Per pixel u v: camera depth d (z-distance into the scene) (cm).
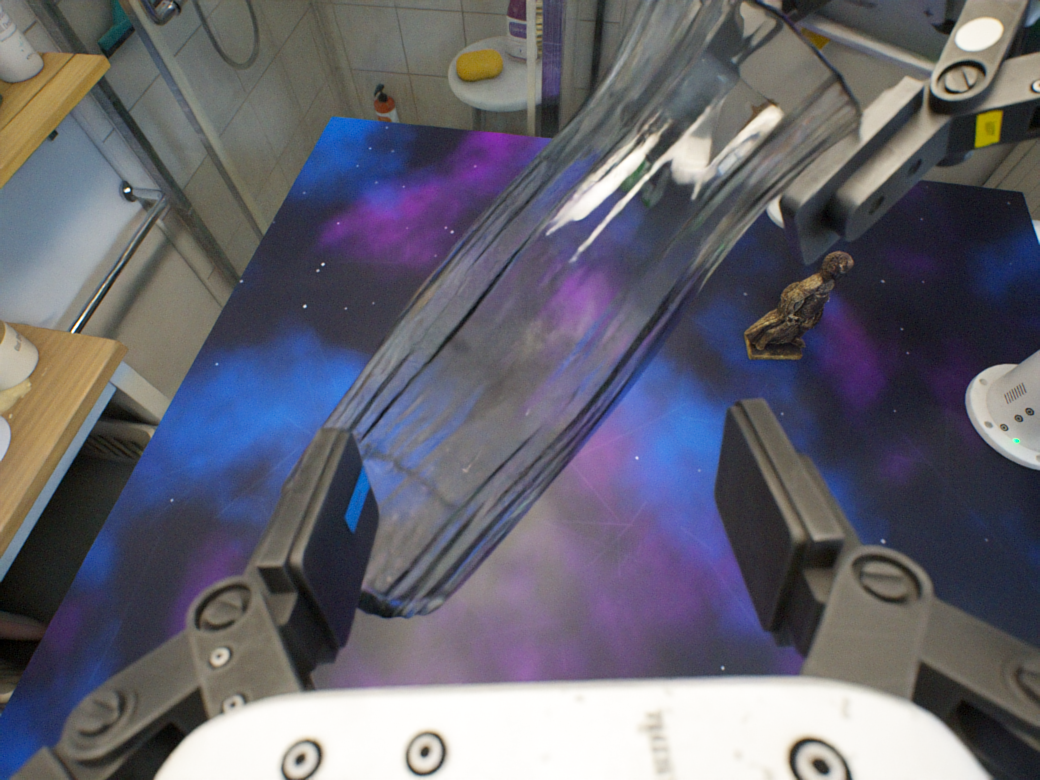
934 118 13.3
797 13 18.0
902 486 57.3
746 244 73.8
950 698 7.9
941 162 14.7
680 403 62.9
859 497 56.9
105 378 73.6
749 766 5.9
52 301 103.5
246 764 6.5
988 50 12.6
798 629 9.6
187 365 142.2
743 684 6.8
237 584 9.7
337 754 6.5
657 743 6.2
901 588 8.3
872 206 14.5
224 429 63.6
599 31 156.6
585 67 134.4
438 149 85.4
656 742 6.2
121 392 79.5
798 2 17.7
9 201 92.9
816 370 64.2
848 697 6.5
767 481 10.1
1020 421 56.3
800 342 63.9
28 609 93.5
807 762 5.8
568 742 6.3
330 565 11.0
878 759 5.9
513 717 6.7
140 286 123.4
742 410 11.8
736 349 66.0
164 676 8.9
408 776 6.2
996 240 72.6
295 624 9.8
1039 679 7.4
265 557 9.7
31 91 83.3
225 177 115.5
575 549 55.6
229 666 8.3
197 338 144.3
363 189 81.8
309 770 6.3
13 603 94.1
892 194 14.4
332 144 87.0
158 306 129.5
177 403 65.5
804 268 71.5
